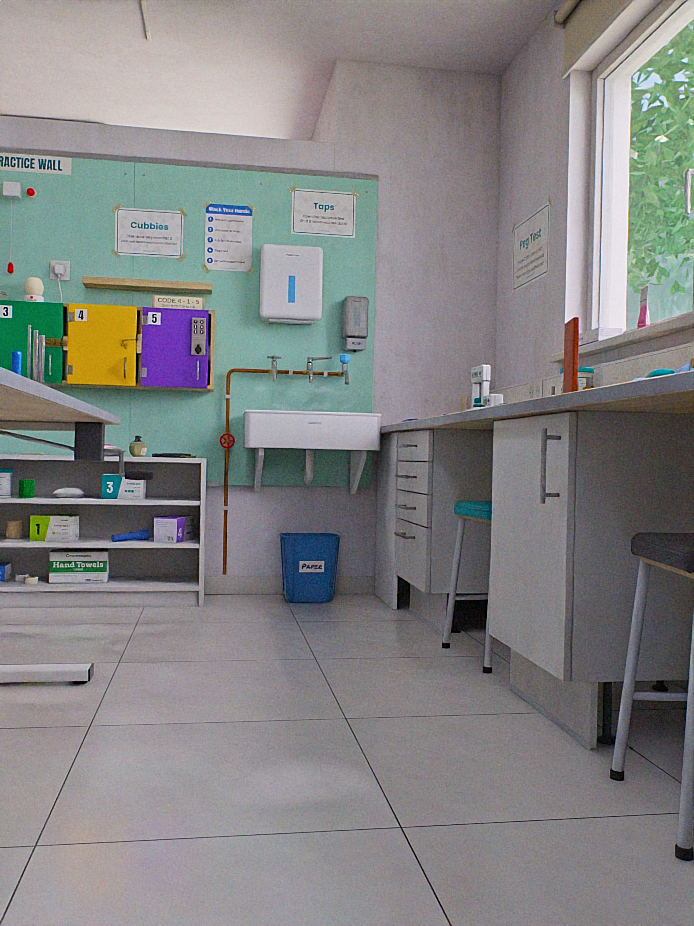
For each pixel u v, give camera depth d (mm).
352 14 3472
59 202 3641
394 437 3537
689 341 2362
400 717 2035
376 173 3895
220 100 4339
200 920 1126
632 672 1639
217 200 3750
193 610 3387
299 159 3837
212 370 3586
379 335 3904
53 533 3428
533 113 3570
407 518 3299
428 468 3003
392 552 3531
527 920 1143
